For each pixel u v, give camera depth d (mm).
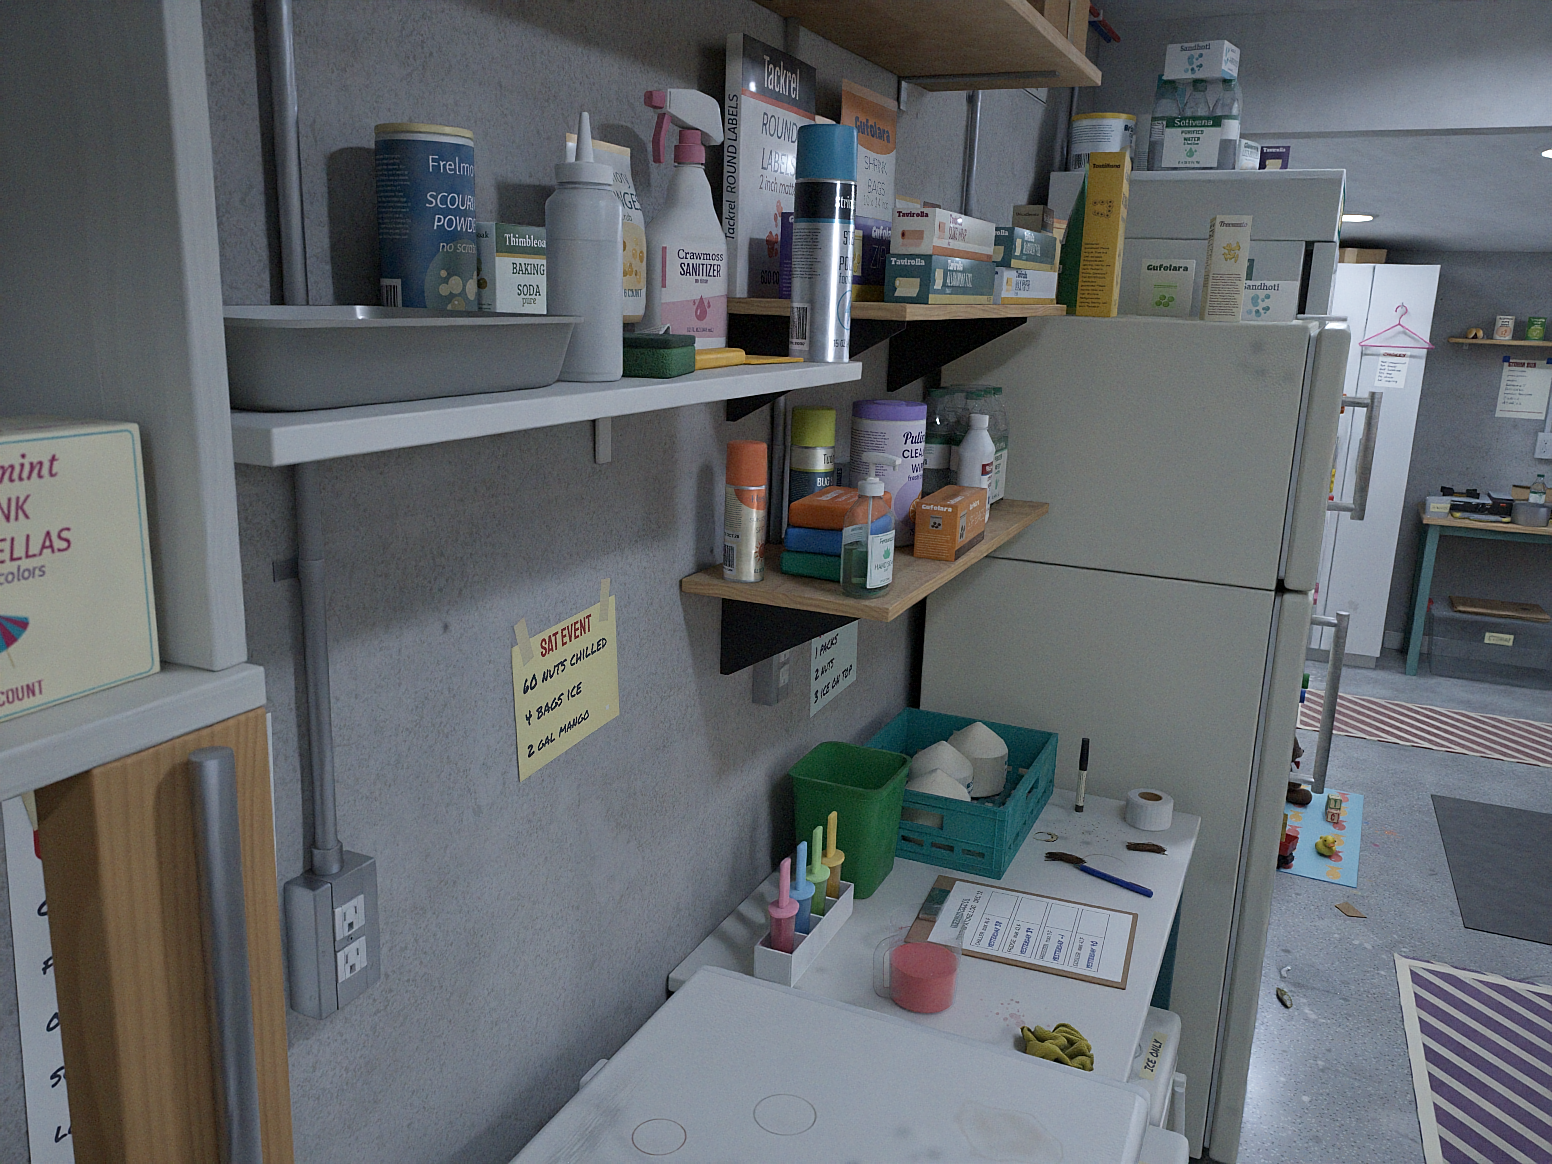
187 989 543
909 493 1788
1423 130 3209
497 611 1225
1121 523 2267
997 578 2386
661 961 1664
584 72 1245
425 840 1167
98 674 516
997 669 2423
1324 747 2230
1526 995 3143
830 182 1240
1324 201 2692
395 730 1108
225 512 541
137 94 498
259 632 949
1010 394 2305
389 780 1109
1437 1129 2619
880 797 1848
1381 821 4183
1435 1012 3052
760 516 1543
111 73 501
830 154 1234
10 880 788
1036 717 2410
